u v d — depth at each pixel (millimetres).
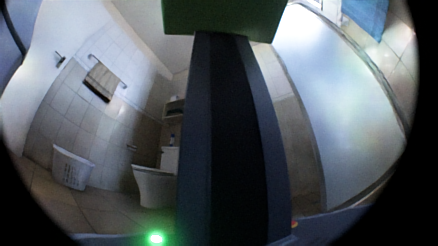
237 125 263
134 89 1738
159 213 582
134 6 1719
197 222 115
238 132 252
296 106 1246
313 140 402
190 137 238
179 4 445
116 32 1637
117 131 1233
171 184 943
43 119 439
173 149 1404
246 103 306
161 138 1846
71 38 811
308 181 650
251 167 196
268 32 521
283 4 416
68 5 728
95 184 633
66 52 750
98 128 1012
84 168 523
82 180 446
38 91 407
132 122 1502
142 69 2021
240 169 194
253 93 330
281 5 421
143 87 1926
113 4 1632
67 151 546
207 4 446
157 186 814
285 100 1371
